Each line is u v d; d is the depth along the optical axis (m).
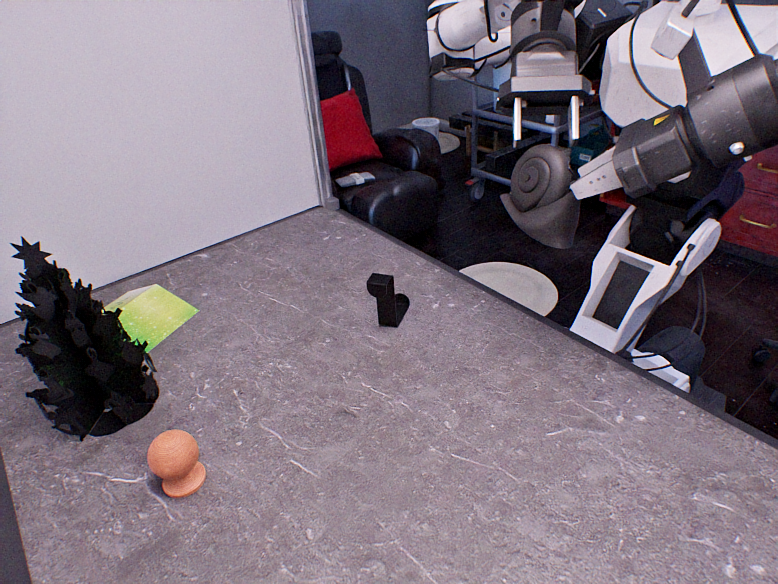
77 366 0.767
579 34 1.004
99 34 0.960
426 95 4.263
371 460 0.716
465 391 0.810
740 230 2.417
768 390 1.806
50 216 1.029
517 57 0.720
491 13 0.819
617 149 0.576
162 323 0.991
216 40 1.088
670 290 1.104
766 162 2.229
